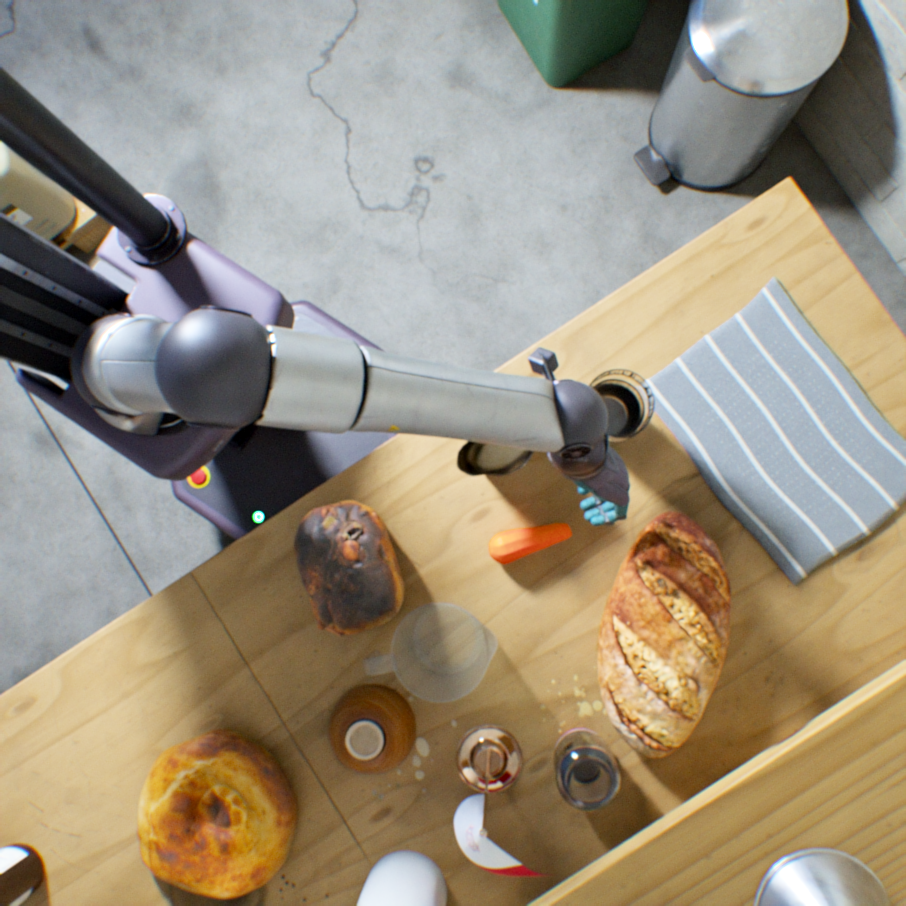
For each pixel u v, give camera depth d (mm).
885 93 1768
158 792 1182
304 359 720
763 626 1200
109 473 2168
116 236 1142
